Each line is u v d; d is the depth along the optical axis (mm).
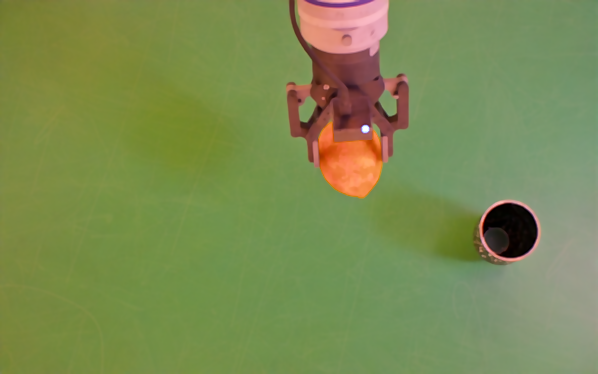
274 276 1566
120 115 1598
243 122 1598
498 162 1591
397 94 1363
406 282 1566
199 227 1576
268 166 1589
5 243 1571
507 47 1615
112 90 1603
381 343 1554
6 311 1558
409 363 1550
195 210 1579
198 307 1560
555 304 1562
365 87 1356
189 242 1573
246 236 1574
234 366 1548
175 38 1615
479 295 1564
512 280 1567
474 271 1568
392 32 1617
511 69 1610
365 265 1569
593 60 1613
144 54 1611
